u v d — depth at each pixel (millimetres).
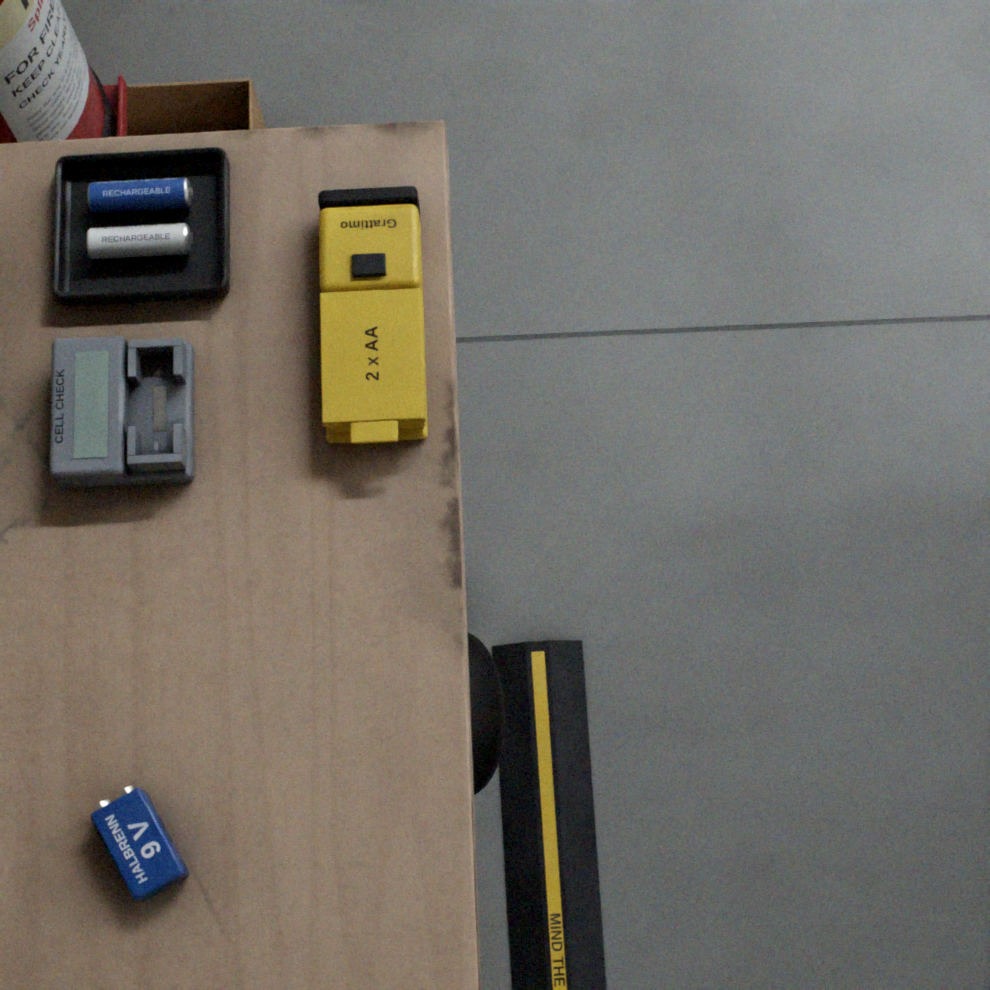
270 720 890
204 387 931
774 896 1750
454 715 890
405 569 908
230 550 911
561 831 1753
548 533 1837
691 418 1864
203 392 930
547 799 1760
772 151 1934
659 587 1823
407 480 918
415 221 925
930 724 1788
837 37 1966
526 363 1880
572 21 1973
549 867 1745
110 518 915
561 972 1721
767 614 1816
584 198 1923
